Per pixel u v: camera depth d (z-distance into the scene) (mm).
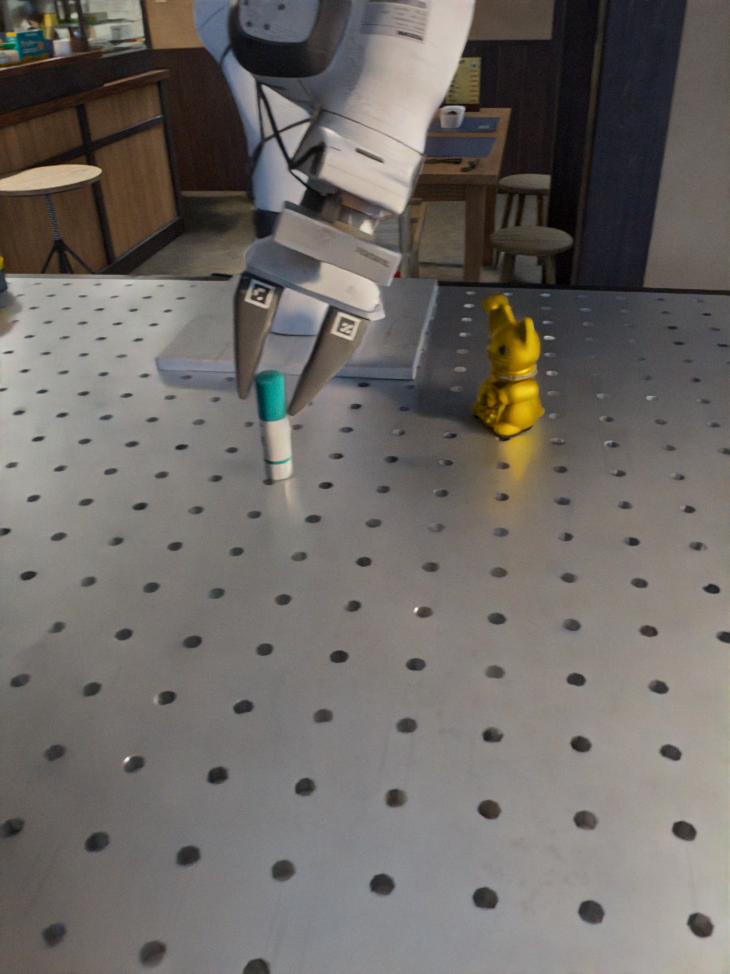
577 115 3031
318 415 790
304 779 435
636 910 364
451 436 755
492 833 401
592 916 375
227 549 610
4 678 502
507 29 4603
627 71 1271
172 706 479
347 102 542
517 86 4763
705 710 463
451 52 541
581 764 435
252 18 553
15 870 390
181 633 533
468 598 554
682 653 502
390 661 506
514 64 4698
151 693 489
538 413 743
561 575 575
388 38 523
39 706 482
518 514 637
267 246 596
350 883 381
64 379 883
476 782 427
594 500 650
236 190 5451
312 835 404
